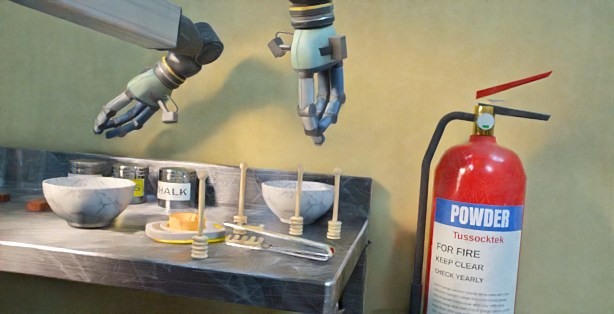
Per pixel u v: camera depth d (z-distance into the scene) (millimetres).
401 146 1054
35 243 726
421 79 1040
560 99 990
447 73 1029
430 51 1034
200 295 668
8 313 1264
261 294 651
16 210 934
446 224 892
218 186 1108
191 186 1052
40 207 933
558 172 997
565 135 991
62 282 1230
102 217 821
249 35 1108
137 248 734
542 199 1005
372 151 1067
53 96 1211
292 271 671
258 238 838
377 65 1056
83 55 1190
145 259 685
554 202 1001
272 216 1028
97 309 1214
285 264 701
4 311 1266
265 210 1082
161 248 742
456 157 891
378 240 1073
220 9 1119
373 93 1061
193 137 1145
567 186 994
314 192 925
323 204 943
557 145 995
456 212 879
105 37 1177
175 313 1174
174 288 675
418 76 1041
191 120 1144
